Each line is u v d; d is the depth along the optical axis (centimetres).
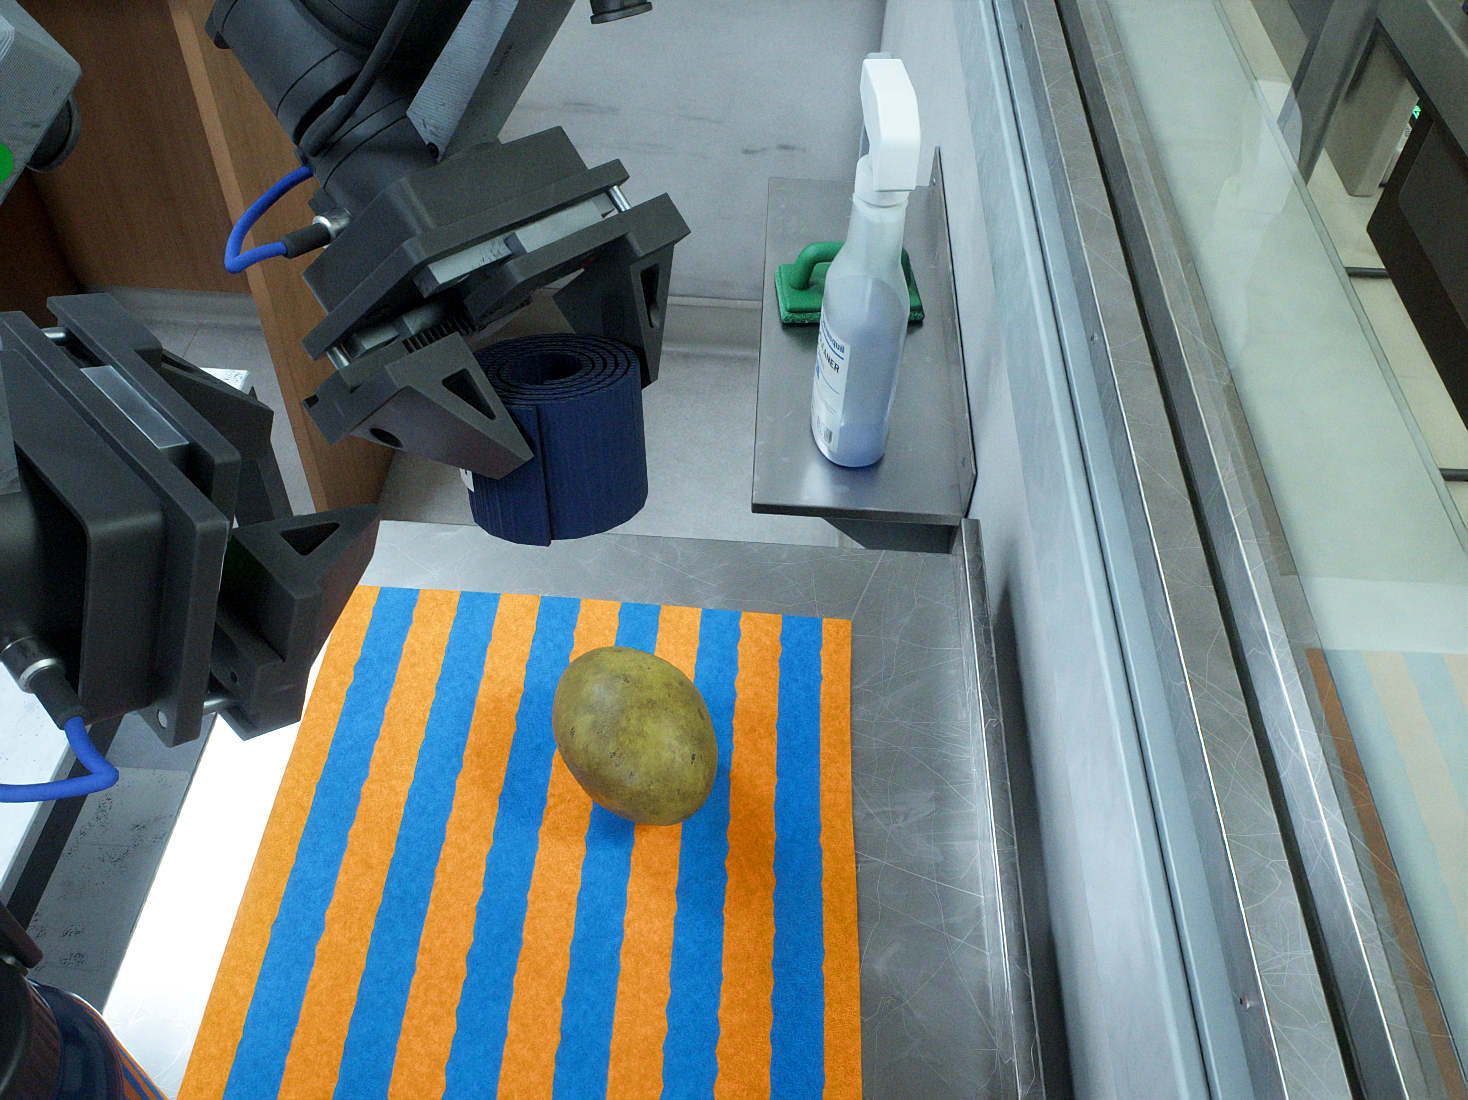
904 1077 54.5
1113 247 65.0
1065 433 59.2
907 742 66.1
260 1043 54.2
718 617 70.8
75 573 30.1
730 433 208.8
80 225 207.5
